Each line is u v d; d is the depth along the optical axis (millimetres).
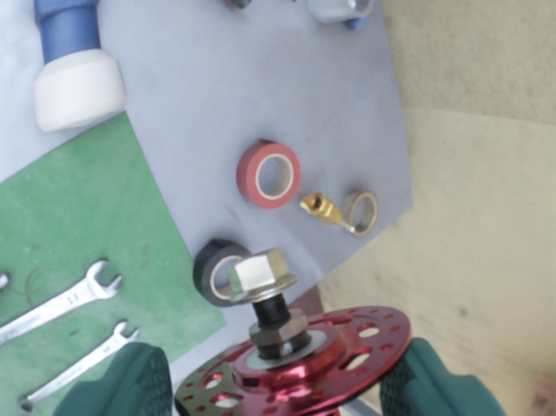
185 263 295
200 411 84
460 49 334
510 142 339
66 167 219
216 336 333
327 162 367
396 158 435
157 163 263
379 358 81
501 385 500
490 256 429
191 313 308
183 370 318
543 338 396
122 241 257
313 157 354
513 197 365
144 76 240
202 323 318
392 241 581
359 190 406
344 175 386
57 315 228
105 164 237
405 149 442
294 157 318
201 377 108
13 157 194
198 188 289
